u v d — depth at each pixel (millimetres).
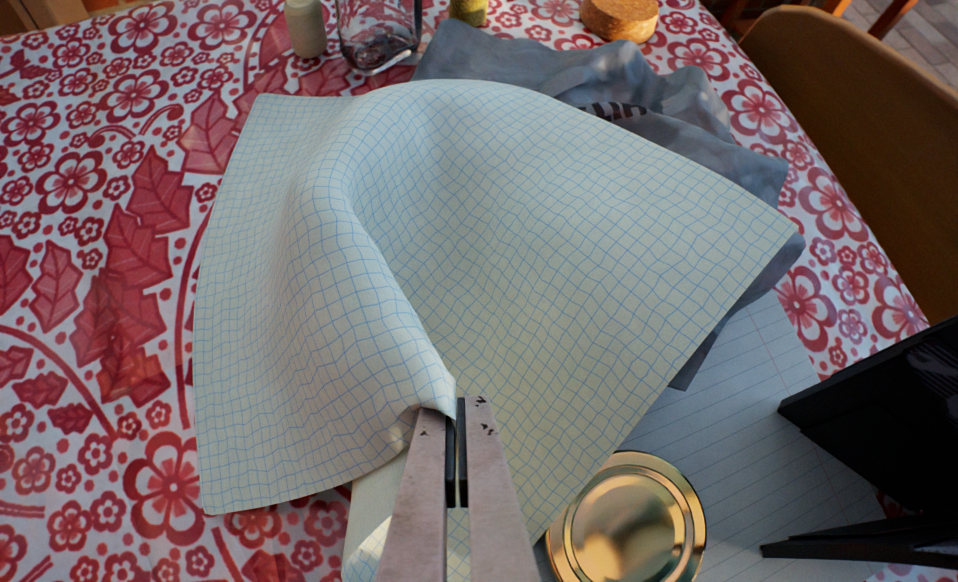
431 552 90
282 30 302
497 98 224
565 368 182
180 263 231
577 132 212
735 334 236
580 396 179
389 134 191
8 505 180
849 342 240
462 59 291
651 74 287
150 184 249
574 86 262
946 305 313
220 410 199
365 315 145
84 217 238
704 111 260
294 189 169
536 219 192
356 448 151
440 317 206
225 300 218
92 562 175
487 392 201
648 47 318
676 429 216
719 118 278
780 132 288
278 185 240
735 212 169
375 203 192
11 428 192
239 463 189
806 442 217
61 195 243
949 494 180
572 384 181
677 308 161
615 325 168
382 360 140
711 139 222
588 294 173
